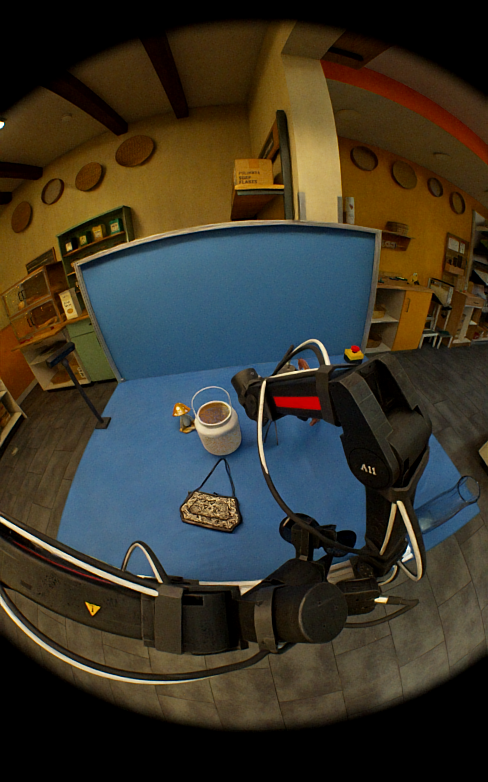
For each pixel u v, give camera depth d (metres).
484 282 1.898
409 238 1.746
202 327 0.849
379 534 0.190
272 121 0.573
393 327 2.082
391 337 2.152
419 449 0.154
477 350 2.315
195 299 0.774
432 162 0.972
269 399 0.341
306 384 0.242
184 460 0.584
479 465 0.946
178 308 0.785
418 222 1.733
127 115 0.591
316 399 0.231
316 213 0.712
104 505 0.436
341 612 0.085
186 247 0.647
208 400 0.802
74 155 0.770
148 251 0.629
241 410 0.749
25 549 0.060
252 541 0.387
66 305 1.549
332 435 0.628
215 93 0.599
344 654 0.259
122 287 0.690
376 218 1.751
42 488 0.992
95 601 0.059
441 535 0.293
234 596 0.116
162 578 0.101
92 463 0.552
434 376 1.891
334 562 0.322
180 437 0.658
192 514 0.430
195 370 0.971
